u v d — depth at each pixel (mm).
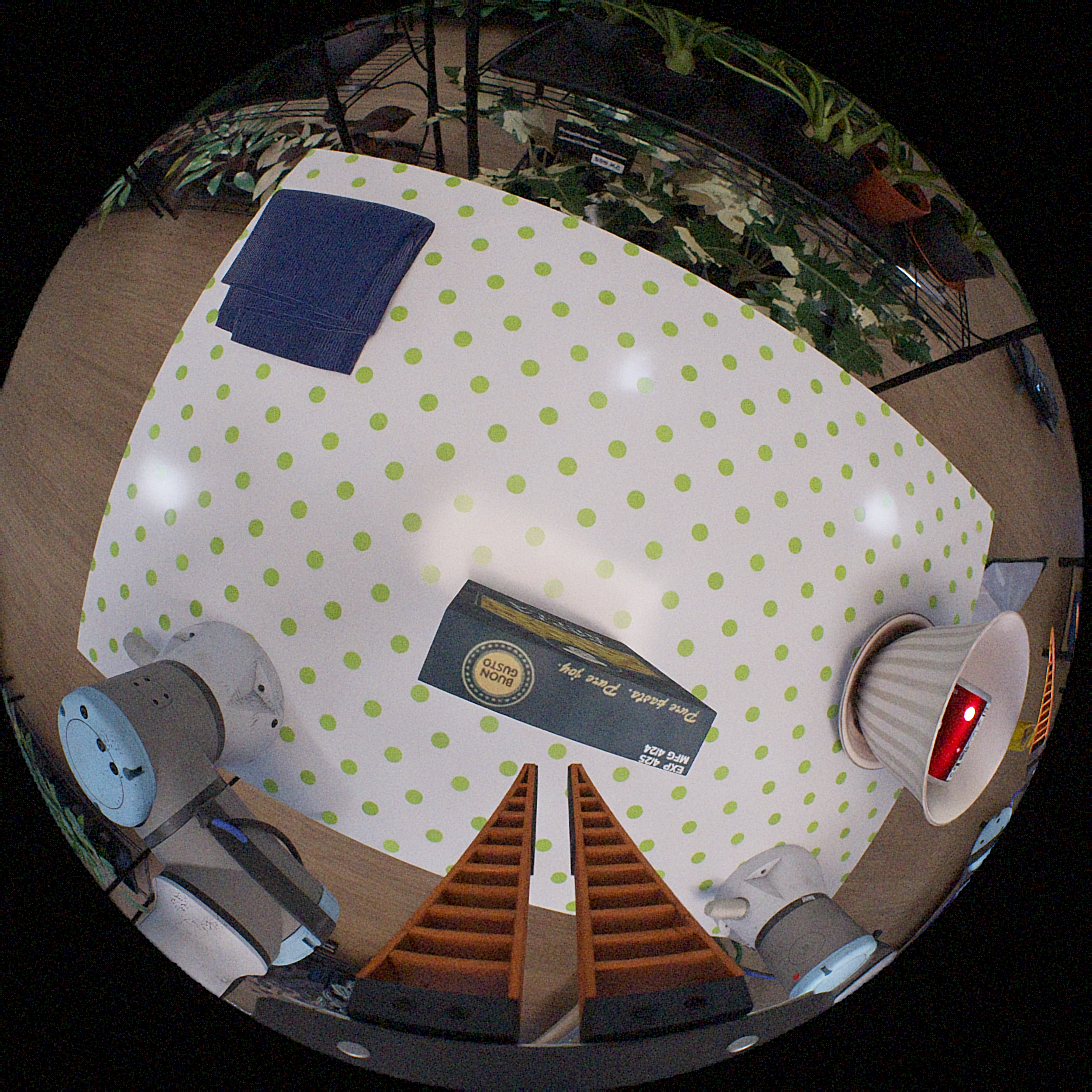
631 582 421
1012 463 1364
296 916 224
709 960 78
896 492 442
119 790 191
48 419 1100
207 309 394
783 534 431
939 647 316
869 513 439
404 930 89
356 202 388
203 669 324
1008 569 1056
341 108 574
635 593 421
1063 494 1436
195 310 393
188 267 1149
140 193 893
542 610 413
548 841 415
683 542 424
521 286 416
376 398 407
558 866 416
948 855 1358
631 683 228
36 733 975
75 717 189
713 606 426
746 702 428
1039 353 1449
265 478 400
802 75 362
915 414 1310
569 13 1022
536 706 224
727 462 428
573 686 226
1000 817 195
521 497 415
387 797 405
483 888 108
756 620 429
